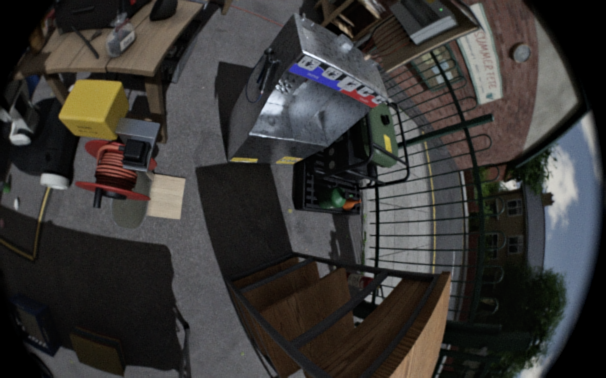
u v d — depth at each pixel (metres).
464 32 0.583
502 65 1.032
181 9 0.293
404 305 0.424
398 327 0.349
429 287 0.422
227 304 0.947
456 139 3.486
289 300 0.665
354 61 0.538
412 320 0.329
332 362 0.306
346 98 0.831
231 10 1.196
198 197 0.959
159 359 0.621
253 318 0.575
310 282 0.989
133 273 0.687
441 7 0.580
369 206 1.797
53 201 0.420
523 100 1.281
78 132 0.200
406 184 2.422
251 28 1.302
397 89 2.449
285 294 0.893
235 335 0.926
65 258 0.432
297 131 0.820
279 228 1.215
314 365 0.289
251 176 1.155
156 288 0.744
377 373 0.213
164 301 0.752
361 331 0.386
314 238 1.362
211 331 0.855
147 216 0.785
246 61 1.234
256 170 1.180
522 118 1.683
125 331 0.561
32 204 0.290
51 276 0.325
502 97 1.570
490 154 3.667
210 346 0.824
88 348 0.294
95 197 0.263
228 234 1.026
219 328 0.885
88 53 0.154
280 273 0.896
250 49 1.268
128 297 0.637
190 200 0.931
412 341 0.256
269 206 1.197
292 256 1.238
